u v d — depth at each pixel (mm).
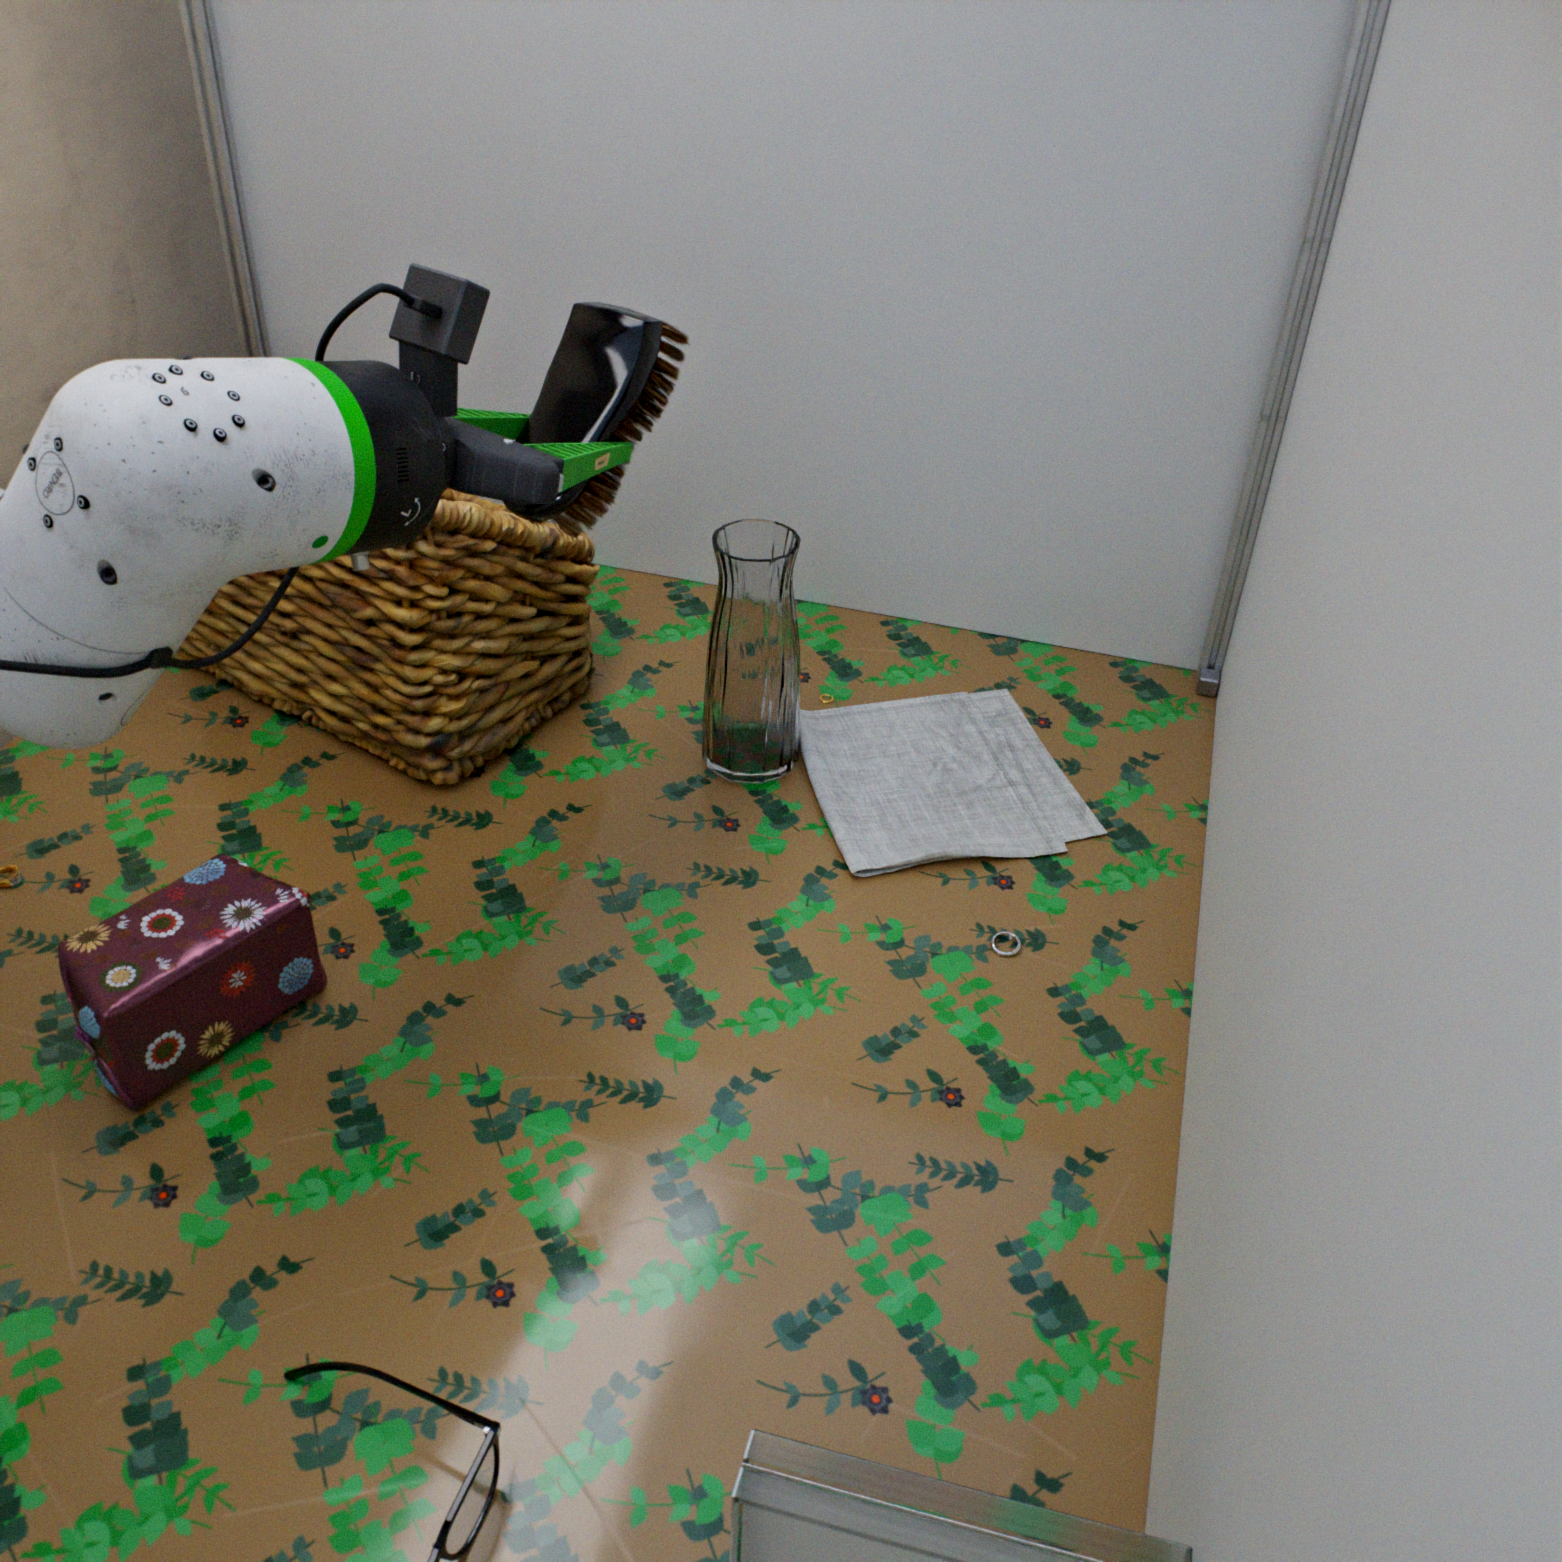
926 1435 773
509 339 1357
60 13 1265
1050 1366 807
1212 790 1194
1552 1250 285
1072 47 1086
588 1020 996
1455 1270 341
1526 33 530
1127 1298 842
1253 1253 601
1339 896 574
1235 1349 596
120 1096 907
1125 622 1355
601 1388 787
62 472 634
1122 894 1116
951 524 1345
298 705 1237
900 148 1163
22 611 679
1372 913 509
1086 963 1056
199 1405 770
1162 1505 697
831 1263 854
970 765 1230
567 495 904
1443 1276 349
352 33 1227
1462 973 386
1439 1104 382
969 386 1263
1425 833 456
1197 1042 947
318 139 1291
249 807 1160
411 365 798
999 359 1242
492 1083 950
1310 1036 576
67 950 904
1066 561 1335
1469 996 375
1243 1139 686
